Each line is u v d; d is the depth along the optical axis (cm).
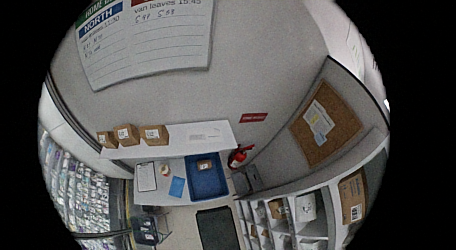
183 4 16.1
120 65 26.4
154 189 80.1
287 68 44.3
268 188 127.2
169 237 100.5
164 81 41.2
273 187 116.4
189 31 25.6
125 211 101.8
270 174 125.1
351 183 12.9
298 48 32.9
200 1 16.2
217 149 57.7
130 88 37.8
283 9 16.6
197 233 113.4
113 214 88.6
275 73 47.1
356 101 19.6
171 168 96.5
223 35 29.8
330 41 20.8
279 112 77.8
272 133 107.3
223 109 63.9
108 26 10.5
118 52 21.8
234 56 38.1
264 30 27.7
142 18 15.7
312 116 61.6
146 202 70.7
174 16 19.4
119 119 49.3
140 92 41.5
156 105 50.5
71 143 36.8
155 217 84.6
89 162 72.2
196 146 57.5
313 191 47.8
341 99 31.7
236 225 126.0
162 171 83.7
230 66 42.0
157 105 50.7
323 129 51.7
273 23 24.1
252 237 87.8
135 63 28.9
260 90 56.2
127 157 47.1
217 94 54.0
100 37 11.7
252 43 33.2
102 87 29.0
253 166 146.8
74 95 20.7
